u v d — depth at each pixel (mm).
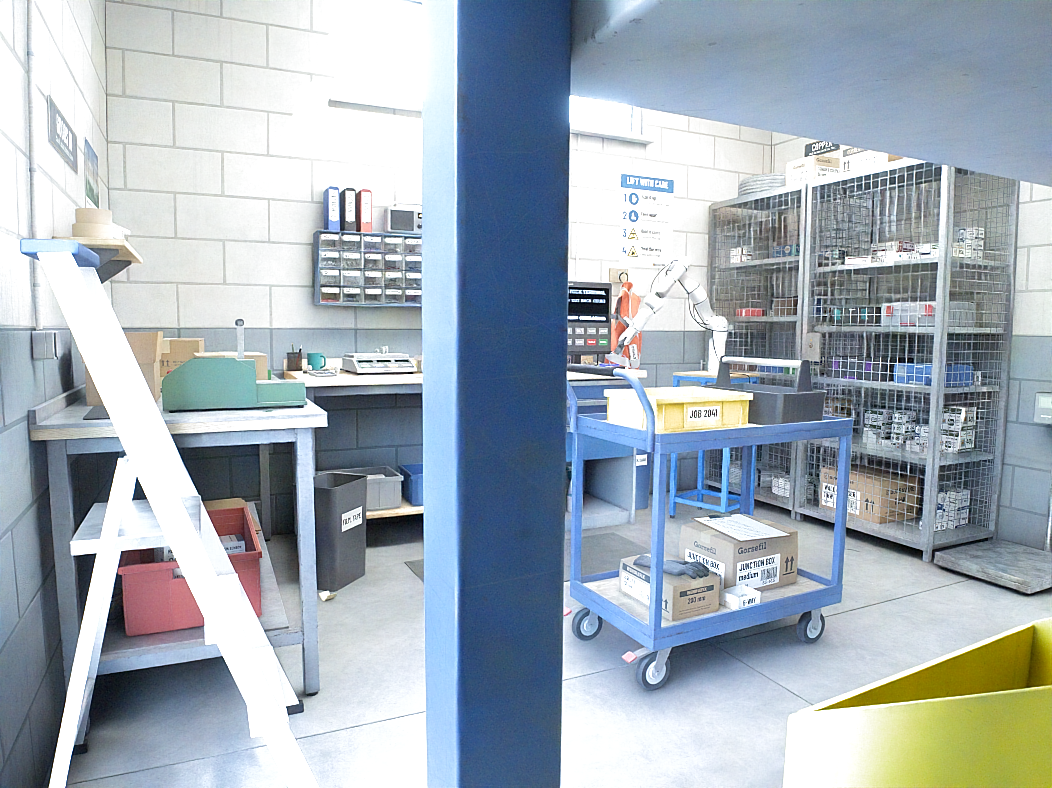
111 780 1661
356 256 3634
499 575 215
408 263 3906
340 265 3607
